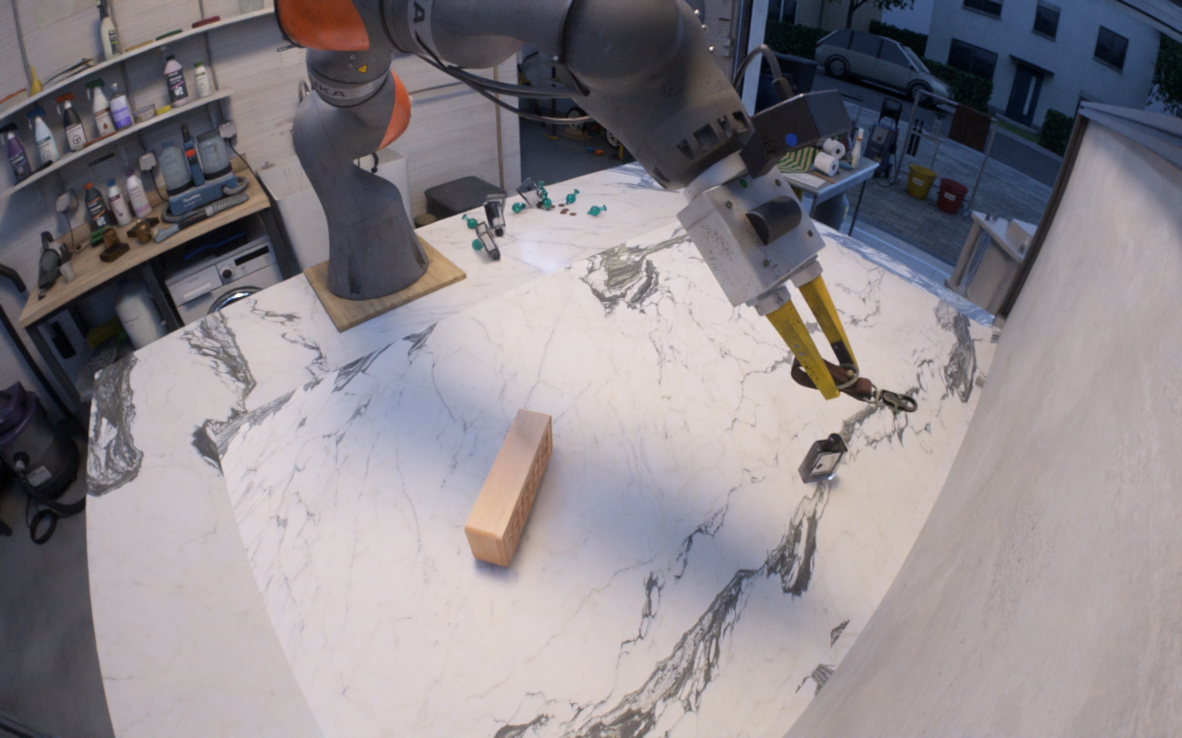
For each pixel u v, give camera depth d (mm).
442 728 417
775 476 675
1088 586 117
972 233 1695
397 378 833
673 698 446
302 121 769
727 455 708
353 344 905
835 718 312
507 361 868
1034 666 120
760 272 337
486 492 568
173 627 454
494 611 529
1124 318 206
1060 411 276
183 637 447
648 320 962
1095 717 63
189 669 417
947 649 222
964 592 265
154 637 436
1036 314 574
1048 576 159
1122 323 207
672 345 904
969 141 3535
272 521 601
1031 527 219
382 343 907
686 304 1005
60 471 1404
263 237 1678
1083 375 255
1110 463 153
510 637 505
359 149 844
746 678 457
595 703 445
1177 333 123
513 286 1054
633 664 480
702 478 678
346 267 966
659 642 499
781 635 493
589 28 302
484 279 1076
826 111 278
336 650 474
